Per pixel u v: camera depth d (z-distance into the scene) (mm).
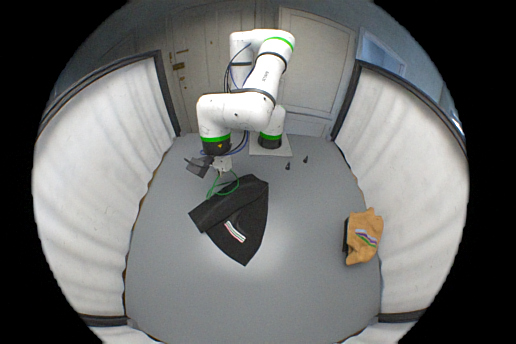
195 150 803
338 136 851
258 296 363
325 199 605
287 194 622
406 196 303
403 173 319
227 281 396
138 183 541
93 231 231
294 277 403
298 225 531
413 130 231
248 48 397
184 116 1494
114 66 177
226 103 303
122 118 382
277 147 787
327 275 393
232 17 564
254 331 269
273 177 681
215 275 407
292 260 444
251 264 439
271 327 279
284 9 359
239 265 435
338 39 482
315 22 410
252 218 546
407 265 194
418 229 201
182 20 489
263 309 330
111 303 161
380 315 161
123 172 436
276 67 306
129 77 321
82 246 155
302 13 360
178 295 338
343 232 498
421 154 205
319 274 400
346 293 326
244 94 294
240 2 396
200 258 442
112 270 275
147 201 576
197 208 565
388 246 353
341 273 388
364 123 565
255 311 325
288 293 365
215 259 445
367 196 577
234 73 507
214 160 479
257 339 244
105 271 233
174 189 627
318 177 688
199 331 250
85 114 163
